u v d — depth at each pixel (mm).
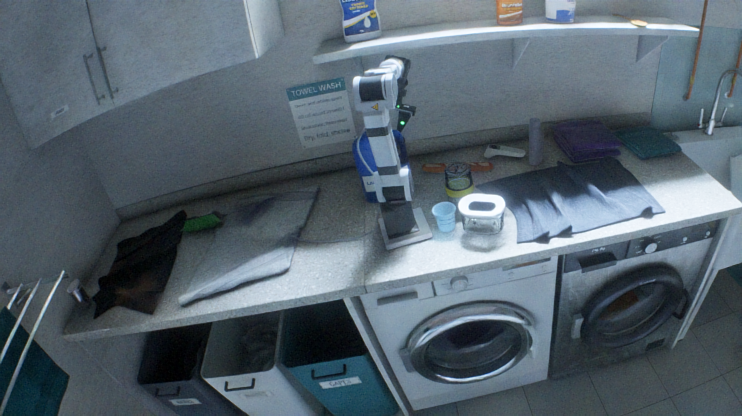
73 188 833
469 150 1476
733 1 1416
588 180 1312
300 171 1330
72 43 517
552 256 1082
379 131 853
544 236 1097
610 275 1312
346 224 1129
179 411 1137
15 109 480
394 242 1043
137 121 974
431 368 1323
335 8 1050
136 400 976
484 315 1205
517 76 1393
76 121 638
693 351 1808
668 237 1278
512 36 1084
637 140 1478
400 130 1196
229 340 1329
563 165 1336
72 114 620
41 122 563
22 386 388
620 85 1538
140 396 998
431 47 1233
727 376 1686
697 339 1863
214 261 979
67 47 512
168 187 1167
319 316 1581
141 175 1089
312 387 1248
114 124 931
